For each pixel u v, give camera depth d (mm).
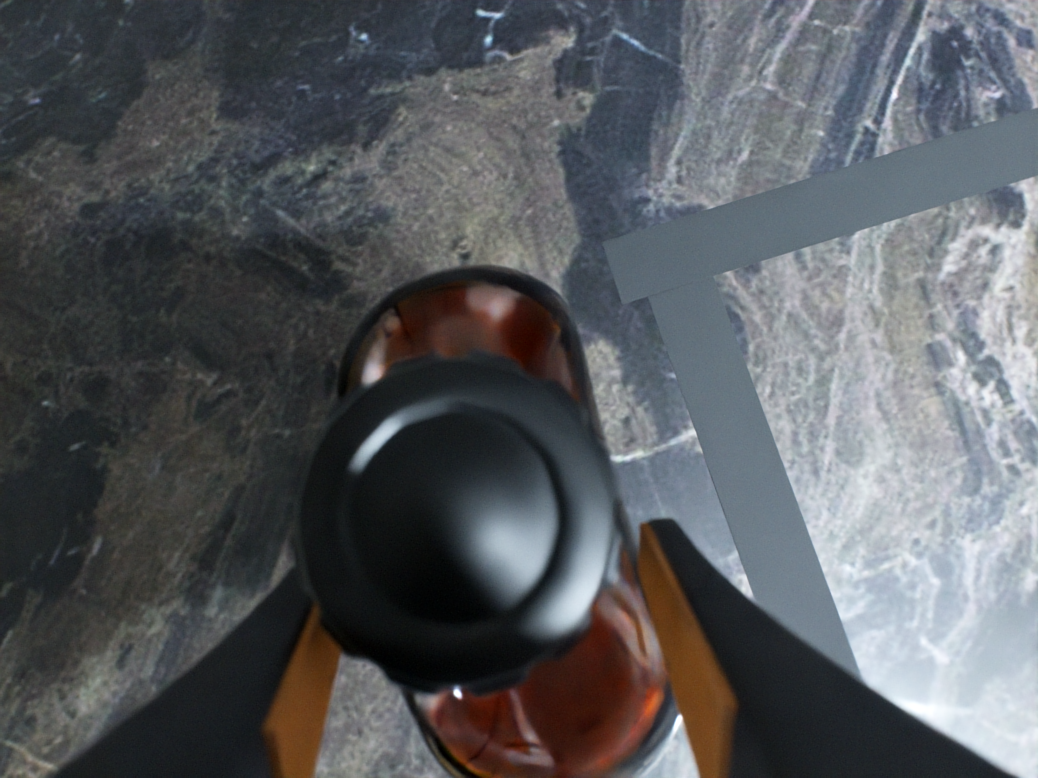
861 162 297
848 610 267
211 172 313
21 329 305
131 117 320
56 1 332
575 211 300
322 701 78
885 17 308
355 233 304
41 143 320
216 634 278
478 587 68
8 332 305
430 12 321
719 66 308
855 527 272
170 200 311
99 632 280
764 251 293
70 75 325
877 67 305
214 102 319
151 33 327
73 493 291
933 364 281
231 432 292
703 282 292
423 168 308
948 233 290
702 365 286
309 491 71
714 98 306
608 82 310
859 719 60
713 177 300
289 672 69
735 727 64
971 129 297
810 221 294
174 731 60
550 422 71
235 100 318
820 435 279
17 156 319
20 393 300
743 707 63
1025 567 266
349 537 70
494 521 68
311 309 299
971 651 262
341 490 71
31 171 318
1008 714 258
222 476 289
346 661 274
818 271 290
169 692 65
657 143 304
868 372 282
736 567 272
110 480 291
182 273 305
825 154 299
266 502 286
